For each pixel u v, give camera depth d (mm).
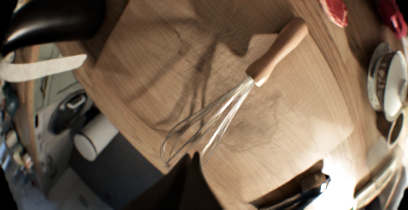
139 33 191
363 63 171
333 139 207
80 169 2080
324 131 205
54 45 403
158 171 1651
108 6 199
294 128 210
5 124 494
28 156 596
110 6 199
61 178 1872
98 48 230
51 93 576
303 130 209
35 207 1005
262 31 170
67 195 1794
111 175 1891
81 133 1080
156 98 224
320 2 150
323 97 186
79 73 255
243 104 208
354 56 172
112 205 2345
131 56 205
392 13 67
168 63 202
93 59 239
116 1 195
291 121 207
